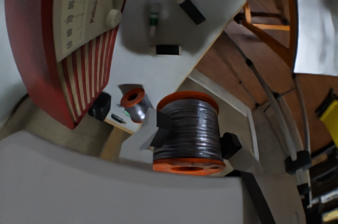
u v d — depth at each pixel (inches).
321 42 4.28
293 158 9.48
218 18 5.72
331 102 21.50
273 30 21.38
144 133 2.46
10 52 5.76
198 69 38.33
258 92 37.83
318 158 45.26
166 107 4.09
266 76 32.44
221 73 37.17
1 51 4.35
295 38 6.04
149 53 8.66
